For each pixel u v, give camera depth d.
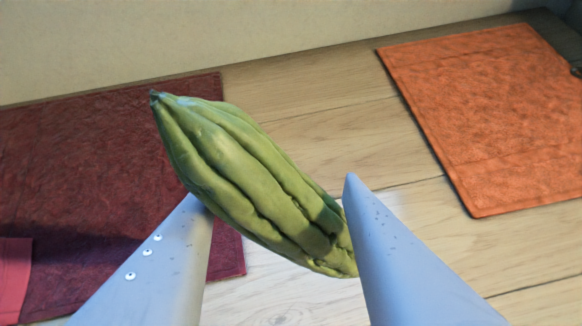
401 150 0.444
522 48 0.537
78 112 0.508
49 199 0.425
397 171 0.426
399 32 0.587
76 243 0.389
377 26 0.569
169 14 0.485
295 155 0.449
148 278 0.102
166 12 0.482
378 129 0.466
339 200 0.408
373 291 0.116
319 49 0.569
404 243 0.119
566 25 0.570
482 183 0.406
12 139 0.486
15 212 0.417
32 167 0.455
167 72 0.553
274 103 0.504
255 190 0.115
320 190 0.149
